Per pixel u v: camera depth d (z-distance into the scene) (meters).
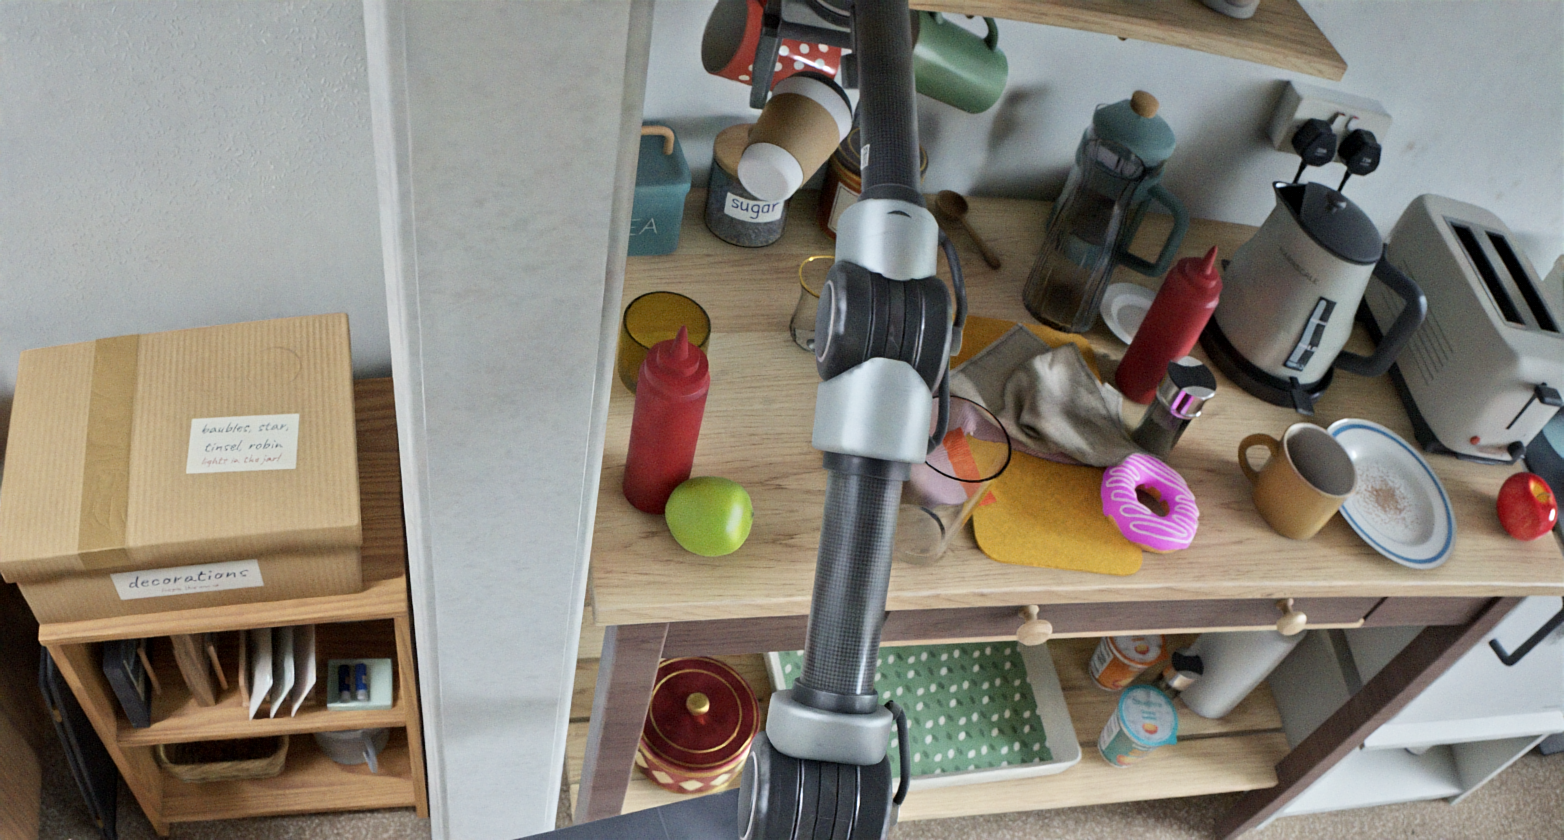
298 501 1.269
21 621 1.759
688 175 1.160
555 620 1.008
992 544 1.103
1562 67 1.013
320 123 1.189
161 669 1.675
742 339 1.201
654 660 1.211
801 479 1.133
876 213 0.608
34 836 1.760
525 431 0.794
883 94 0.618
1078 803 1.708
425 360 0.728
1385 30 1.012
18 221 1.256
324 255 1.359
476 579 0.946
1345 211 1.029
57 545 1.252
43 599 1.329
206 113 1.161
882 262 0.609
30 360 1.353
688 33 1.111
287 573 1.337
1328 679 1.679
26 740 1.754
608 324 0.717
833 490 0.654
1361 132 1.106
